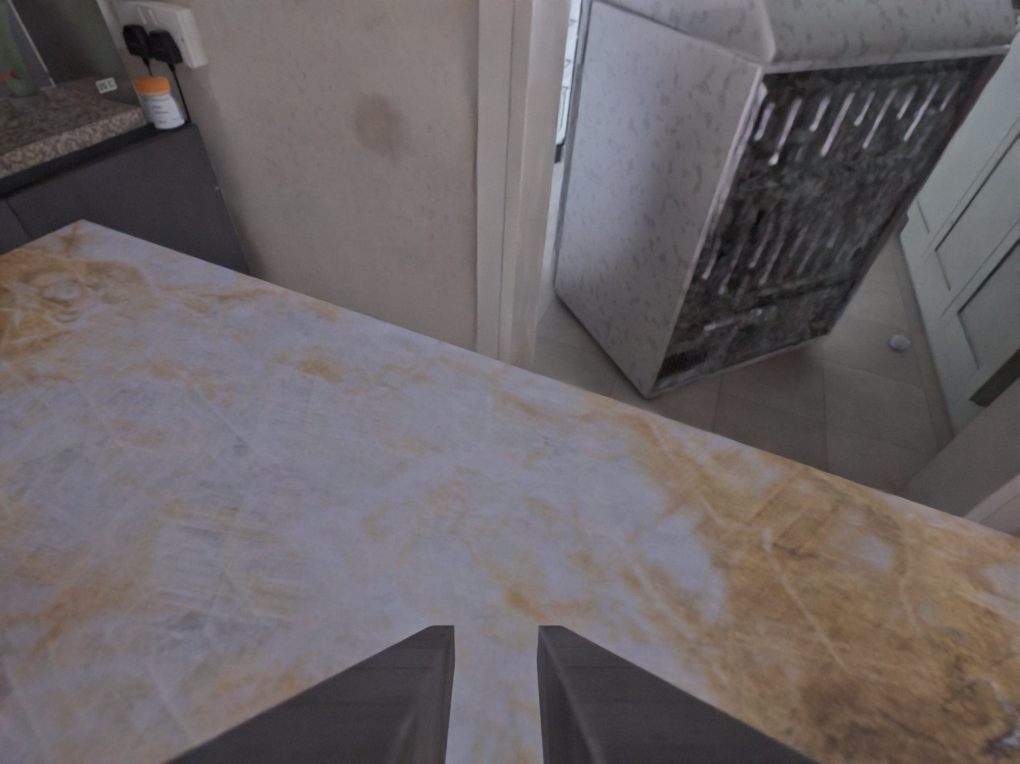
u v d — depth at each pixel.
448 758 0.260
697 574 0.336
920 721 0.284
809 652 0.306
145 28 0.920
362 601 0.311
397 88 0.853
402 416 0.415
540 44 0.756
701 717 0.057
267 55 0.902
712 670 0.296
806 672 0.298
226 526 0.339
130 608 0.300
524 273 1.049
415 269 1.099
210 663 0.283
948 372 1.627
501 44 0.736
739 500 0.378
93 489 0.352
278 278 1.291
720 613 0.319
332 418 0.409
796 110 0.999
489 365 0.462
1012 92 1.676
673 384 1.492
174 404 0.409
